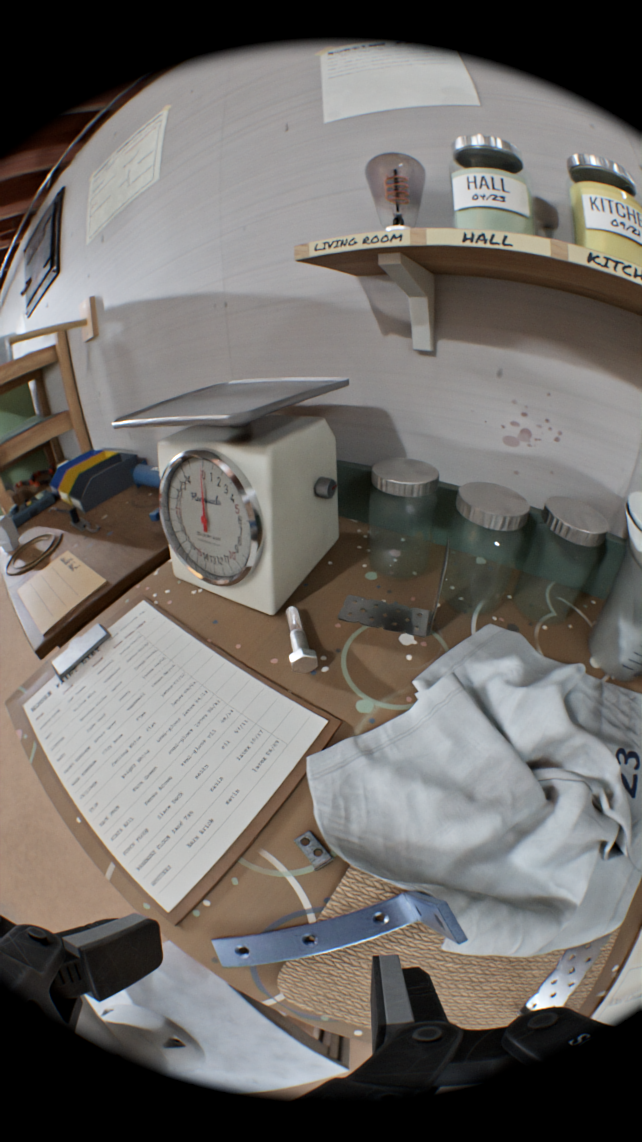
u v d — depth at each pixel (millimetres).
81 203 301
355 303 335
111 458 764
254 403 264
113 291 487
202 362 509
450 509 425
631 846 117
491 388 324
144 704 272
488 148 83
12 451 699
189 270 390
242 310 409
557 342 249
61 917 353
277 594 355
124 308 507
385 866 163
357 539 482
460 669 302
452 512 426
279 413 500
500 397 325
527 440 336
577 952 68
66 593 430
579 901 96
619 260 97
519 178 98
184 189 266
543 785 185
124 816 184
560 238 164
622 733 215
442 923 82
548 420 308
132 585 525
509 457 361
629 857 109
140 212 317
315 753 244
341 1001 78
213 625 360
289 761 238
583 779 162
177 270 398
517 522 277
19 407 933
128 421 262
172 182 254
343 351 387
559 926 84
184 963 160
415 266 226
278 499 310
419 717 259
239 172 229
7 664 1175
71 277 508
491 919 99
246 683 297
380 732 257
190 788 214
